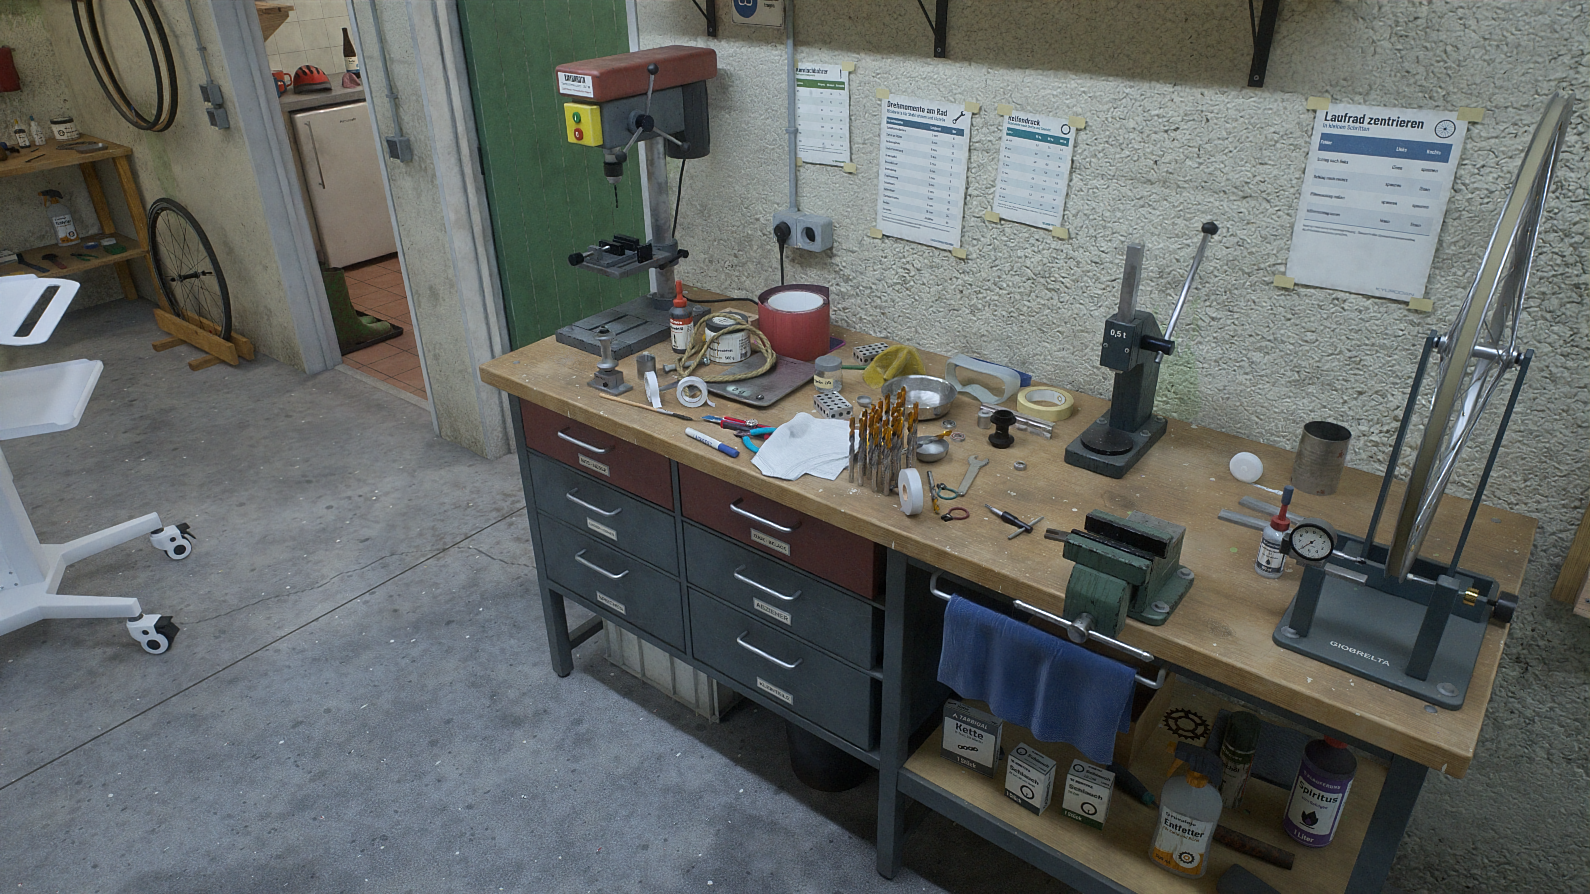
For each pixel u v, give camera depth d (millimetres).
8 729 2581
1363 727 1304
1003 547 1632
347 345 4629
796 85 2263
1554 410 1617
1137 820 1875
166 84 4203
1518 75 1483
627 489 2182
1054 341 2120
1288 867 1766
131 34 4222
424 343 3719
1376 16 1561
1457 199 1588
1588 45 1423
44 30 4735
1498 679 1829
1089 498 1755
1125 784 1923
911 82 2093
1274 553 1524
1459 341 1083
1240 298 1852
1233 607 1489
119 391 4315
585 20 3446
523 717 2588
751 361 2234
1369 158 1634
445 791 2381
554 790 2378
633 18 2487
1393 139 1603
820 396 2064
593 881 2159
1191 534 1655
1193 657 1421
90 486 3629
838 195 2317
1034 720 1644
